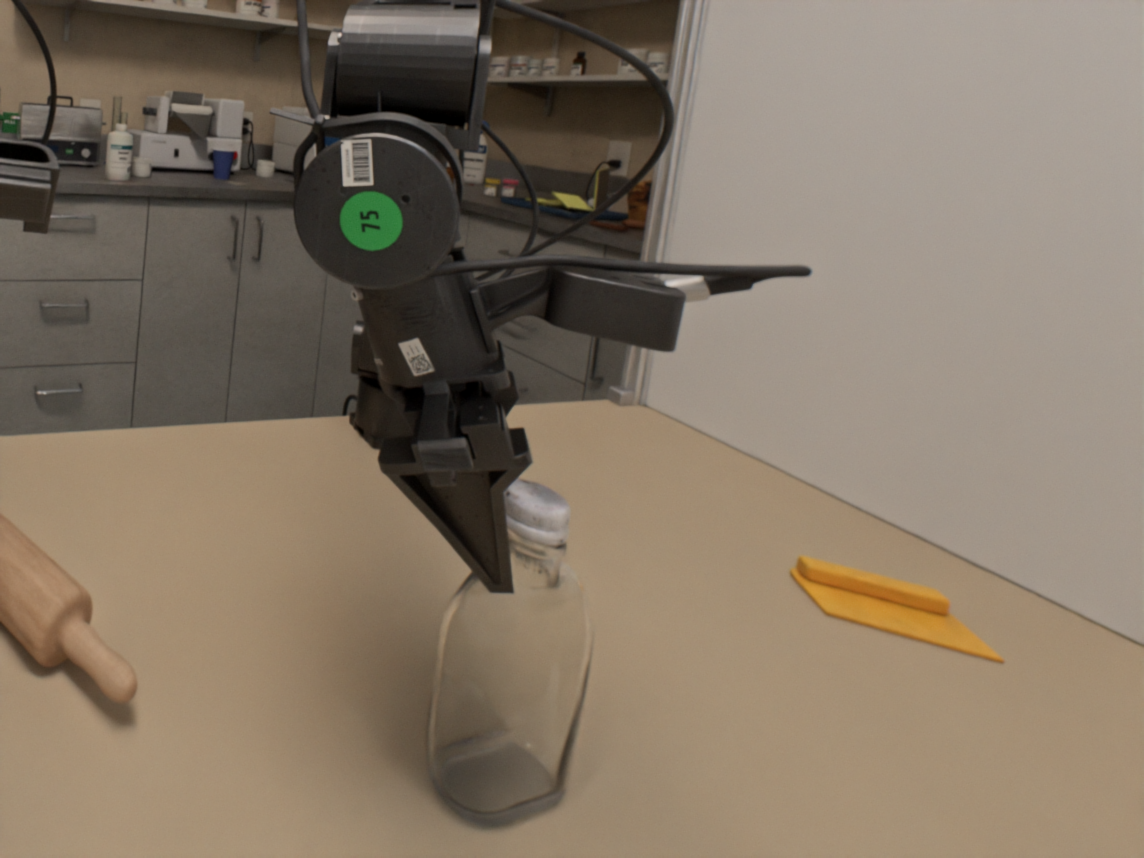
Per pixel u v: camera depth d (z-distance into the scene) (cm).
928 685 38.8
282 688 35.1
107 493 51.1
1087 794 32.7
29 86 228.5
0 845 26.7
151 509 49.6
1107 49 46.3
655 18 216.0
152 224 181.5
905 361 55.4
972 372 51.7
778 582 47.0
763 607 44.3
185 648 37.1
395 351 29.7
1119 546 44.6
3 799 28.4
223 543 46.4
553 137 251.3
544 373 174.8
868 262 58.1
